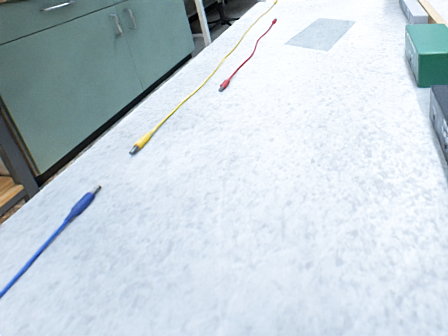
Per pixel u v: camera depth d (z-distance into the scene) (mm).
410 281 189
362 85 416
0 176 1097
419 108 357
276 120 356
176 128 356
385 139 312
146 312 184
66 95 1243
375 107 366
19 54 1079
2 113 1036
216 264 208
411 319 172
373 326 170
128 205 259
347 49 535
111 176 292
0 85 1018
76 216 253
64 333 178
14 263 219
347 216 234
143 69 1688
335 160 290
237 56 543
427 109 354
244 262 208
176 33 2008
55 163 1235
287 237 222
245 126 350
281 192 260
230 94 420
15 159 1034
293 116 361
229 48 583
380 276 193
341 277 194
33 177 1151
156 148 326
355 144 308
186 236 229
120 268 210
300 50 547
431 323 169
